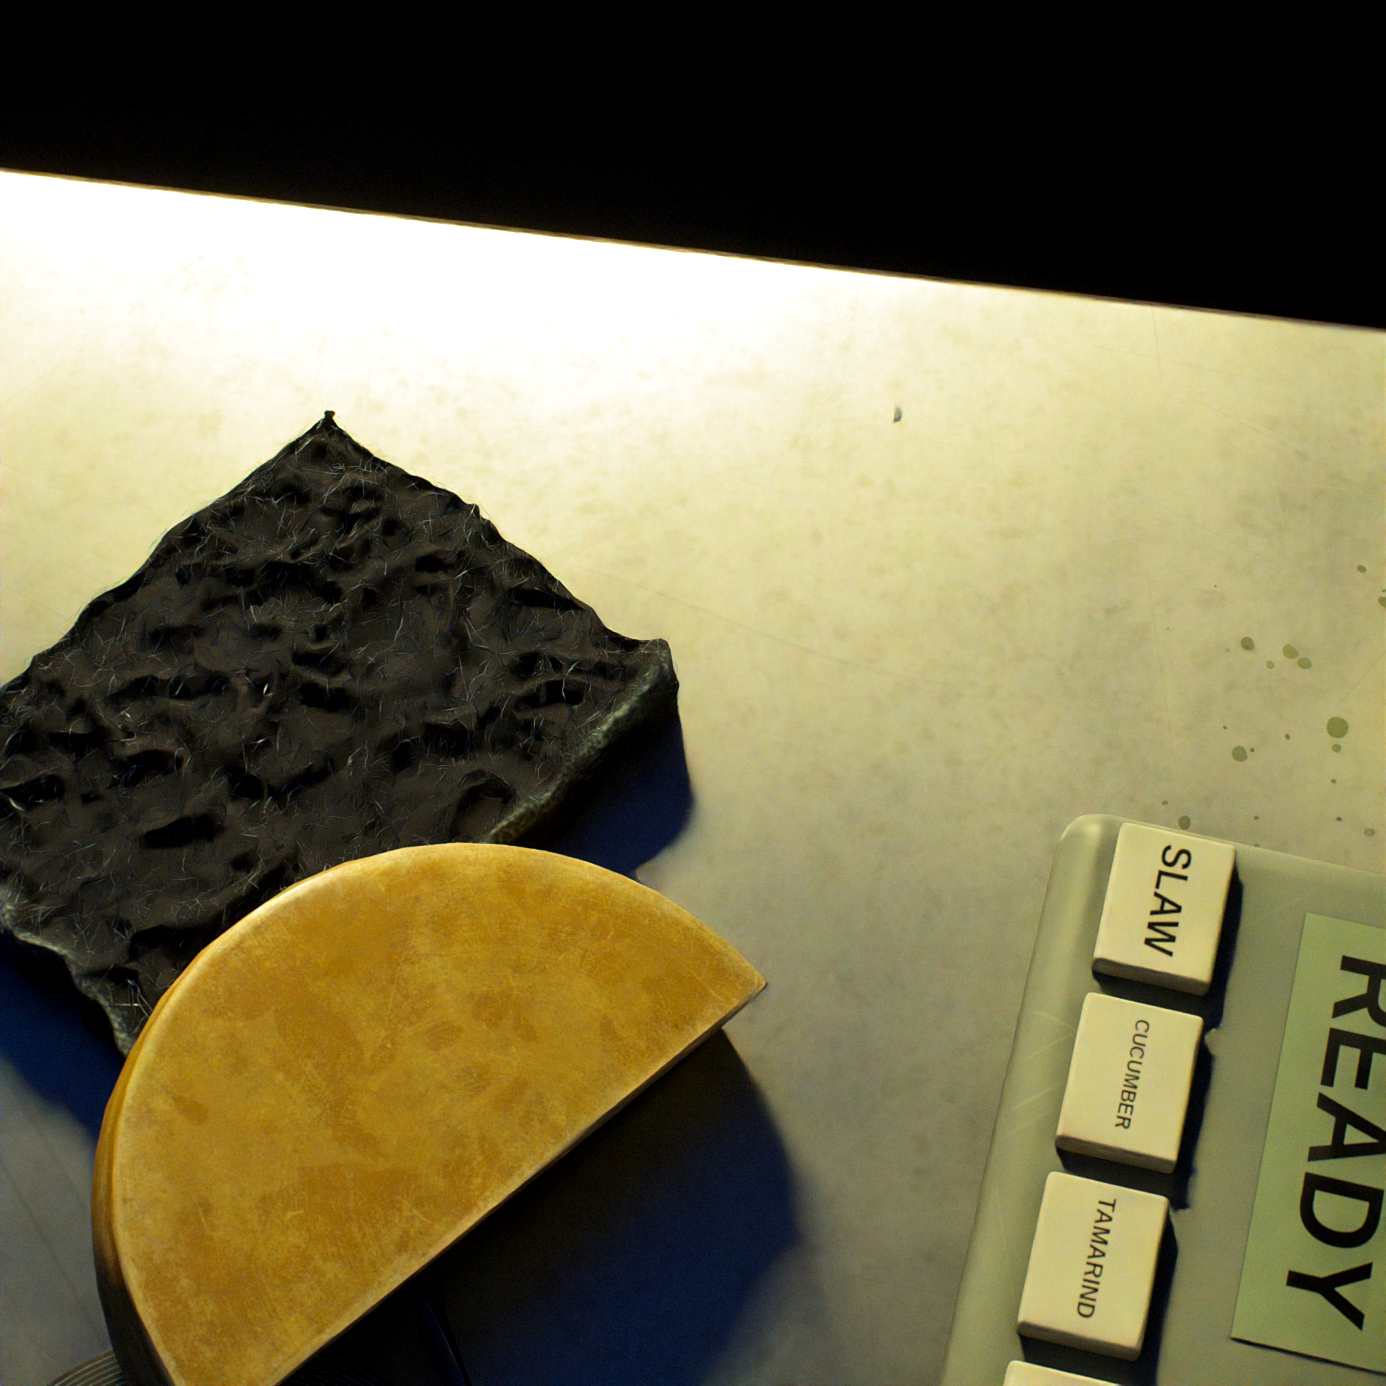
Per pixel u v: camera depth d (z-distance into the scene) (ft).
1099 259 6.128
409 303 2.458
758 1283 2.112
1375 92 6.311
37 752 2.226
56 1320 2.098
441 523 2.309
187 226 2.489
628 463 2.395
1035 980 2.115
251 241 2.483
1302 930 2.121
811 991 2.206
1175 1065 2.060
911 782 2.278
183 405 2.415
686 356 2.438
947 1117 2.165
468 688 2.250
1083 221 6.167
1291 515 2.379
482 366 2.433
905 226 6.159
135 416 2.411
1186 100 6.299
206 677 2.248
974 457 2.400
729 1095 2.171
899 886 2.242
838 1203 2.137
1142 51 6.352
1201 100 6.299
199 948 2.158
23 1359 2.086
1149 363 2.439
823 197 6.188
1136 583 2.352
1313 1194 2.038
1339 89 6.314
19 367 2.430
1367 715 2.305
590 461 2.396
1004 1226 2.031
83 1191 2.137
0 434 2.403
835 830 2.261
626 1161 2.150
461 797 2.208
